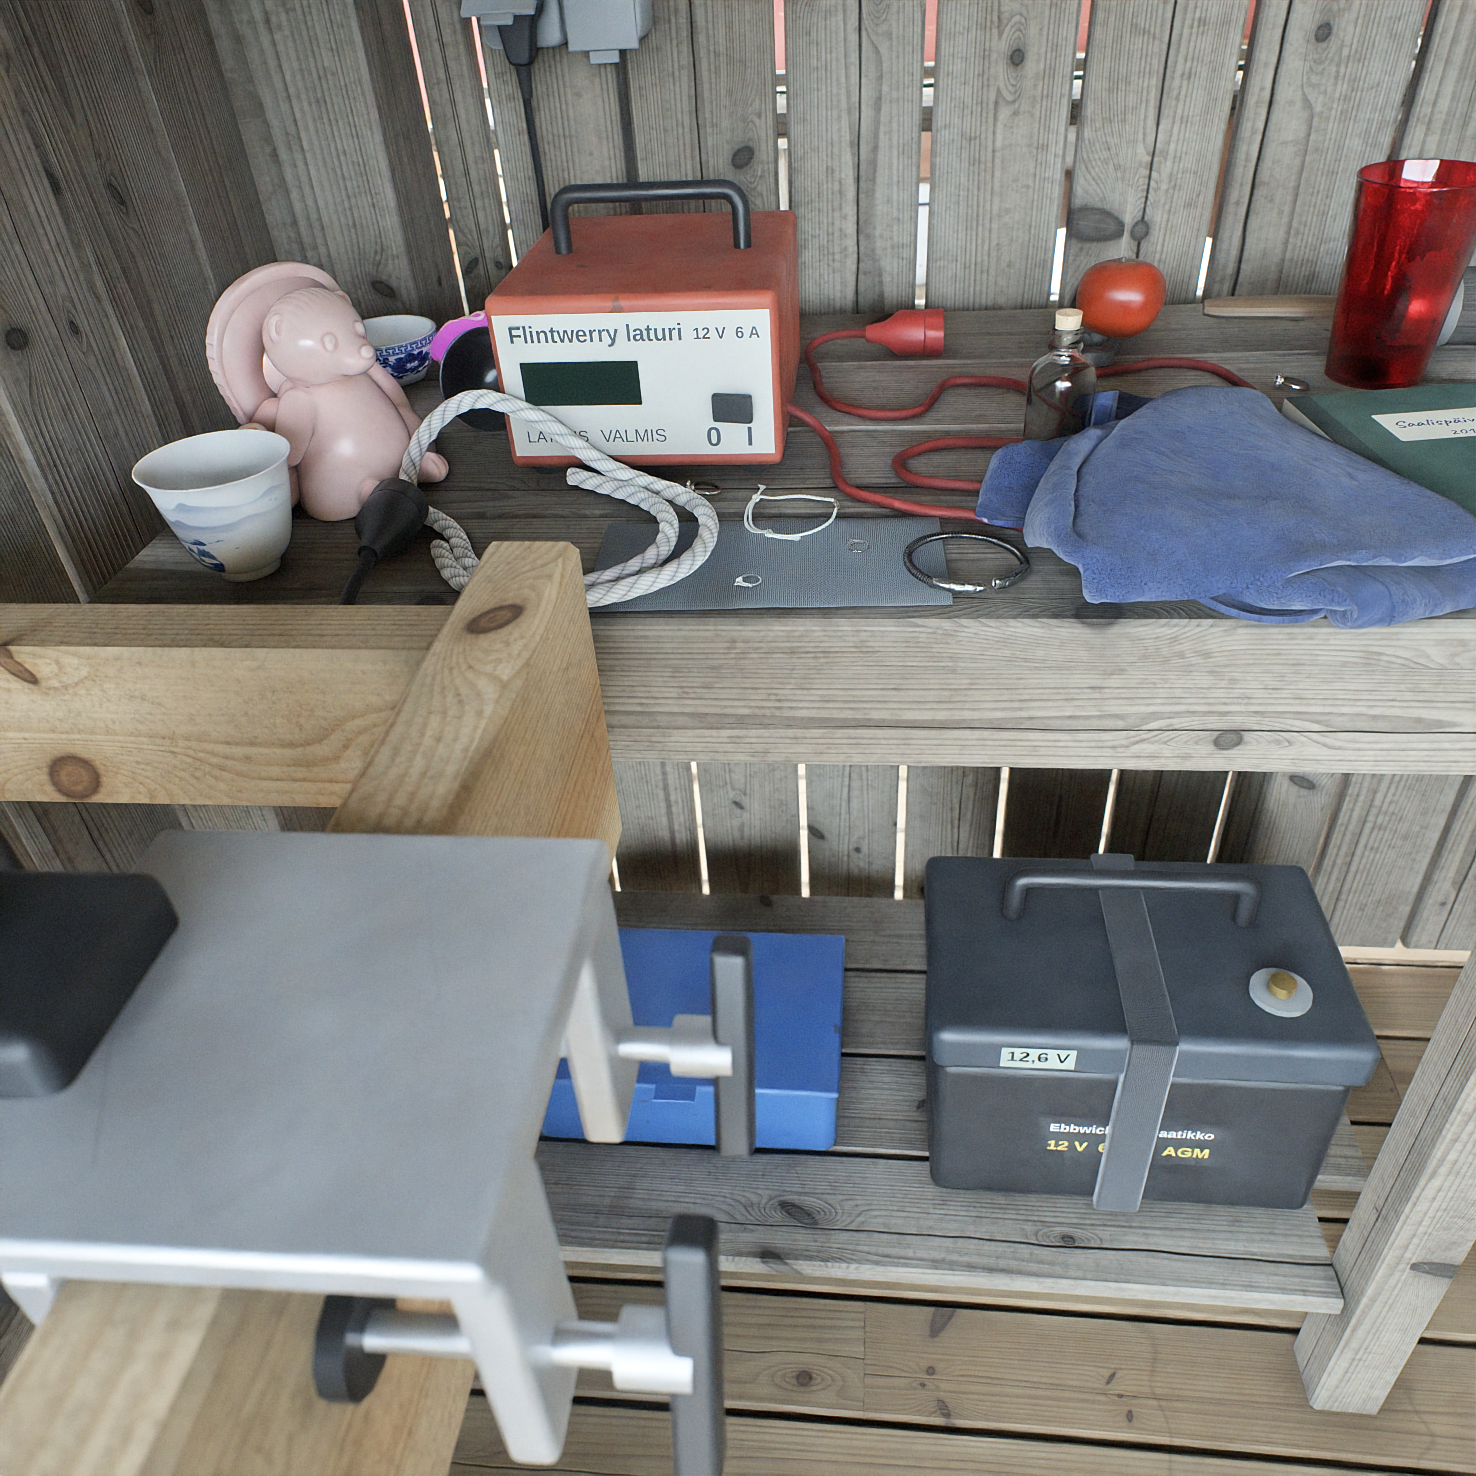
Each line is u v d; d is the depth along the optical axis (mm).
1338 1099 981
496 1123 260
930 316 909
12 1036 265
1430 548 587
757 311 701
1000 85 958
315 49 894
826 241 1042
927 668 664
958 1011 987
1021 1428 1101
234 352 719
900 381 891
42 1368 236
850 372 912
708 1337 274
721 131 997
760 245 776
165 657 516
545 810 467
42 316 711
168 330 834
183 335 852
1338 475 644
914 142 988
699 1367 277
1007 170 994
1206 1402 1110
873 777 1401
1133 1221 1086
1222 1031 957
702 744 712
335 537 730
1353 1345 1028
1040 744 688
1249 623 598
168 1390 231
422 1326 288
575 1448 1105
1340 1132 1149
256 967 301
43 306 711
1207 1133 1024
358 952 304
